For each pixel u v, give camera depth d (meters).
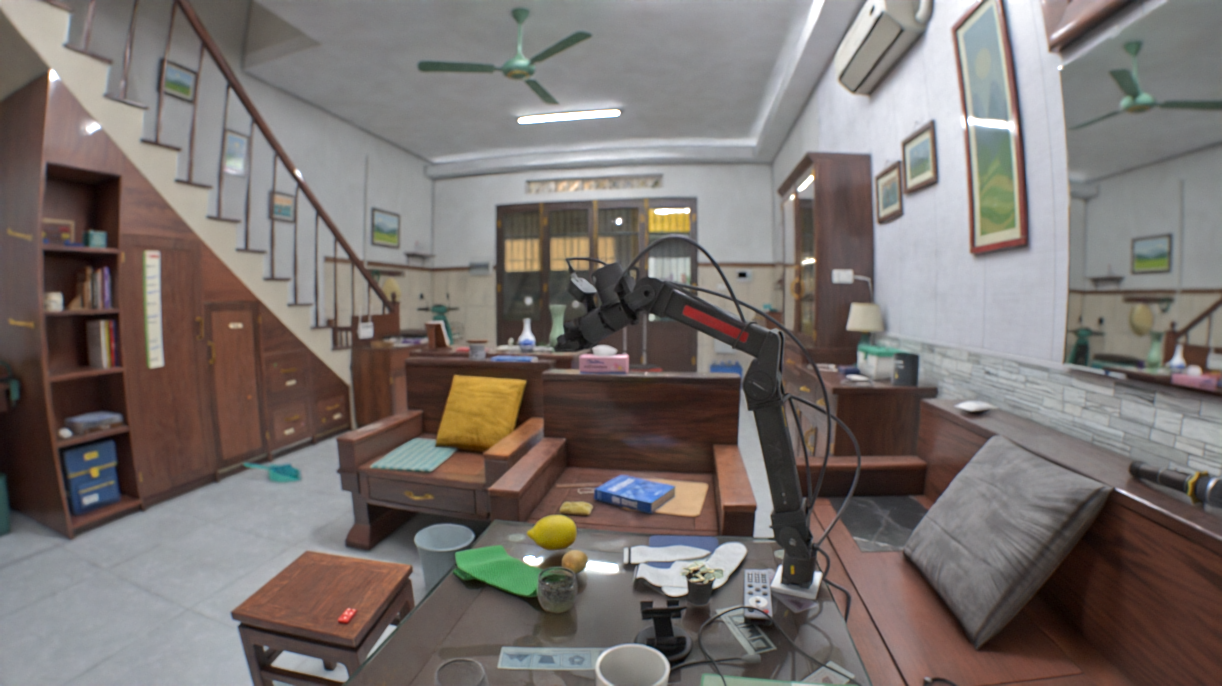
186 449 2.406
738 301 0.814
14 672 0.897
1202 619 0.469
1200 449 0.651
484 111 5.083
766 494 2.704
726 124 5.455
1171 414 0.731
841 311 2.753
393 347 4.059
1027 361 1.280
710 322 0.855
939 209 1.867
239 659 1.212
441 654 0.669
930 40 1.756
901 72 2.098
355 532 2.041
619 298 0.929
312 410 3.539
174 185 2.274
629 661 0.549
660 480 1.891
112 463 1.984
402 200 6.297
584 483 1.872
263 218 3.960
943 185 1.813
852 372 2.315
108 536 1.776
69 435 1.752
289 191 4.258
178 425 2.360
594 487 1.839
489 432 2.222
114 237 1.979
